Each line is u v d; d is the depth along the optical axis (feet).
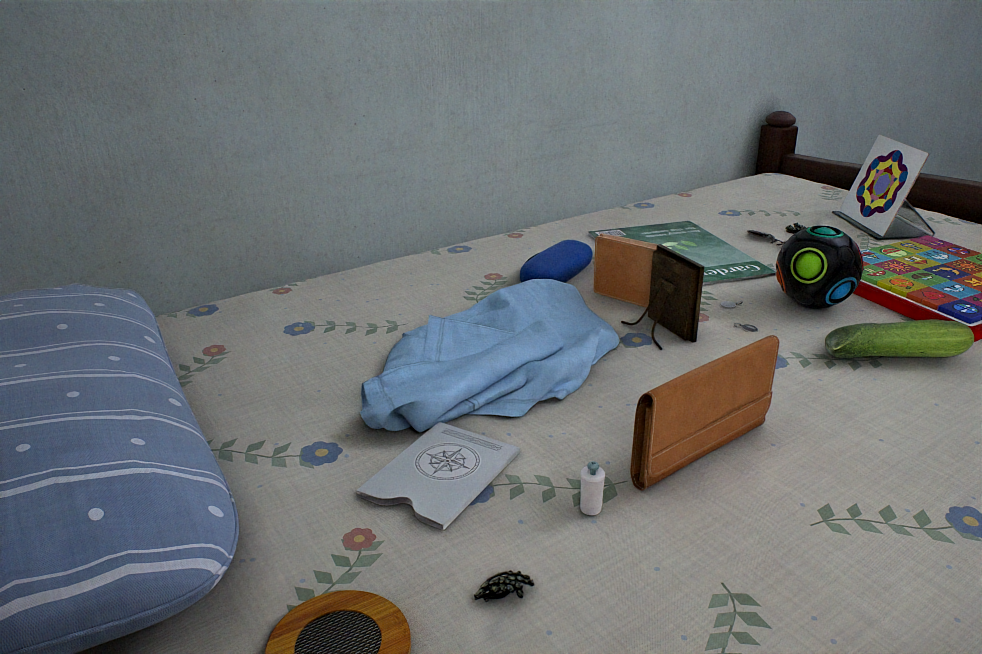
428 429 2.593
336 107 3.928
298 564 2.019
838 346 2.922
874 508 2.201
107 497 1.715
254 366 3.012
